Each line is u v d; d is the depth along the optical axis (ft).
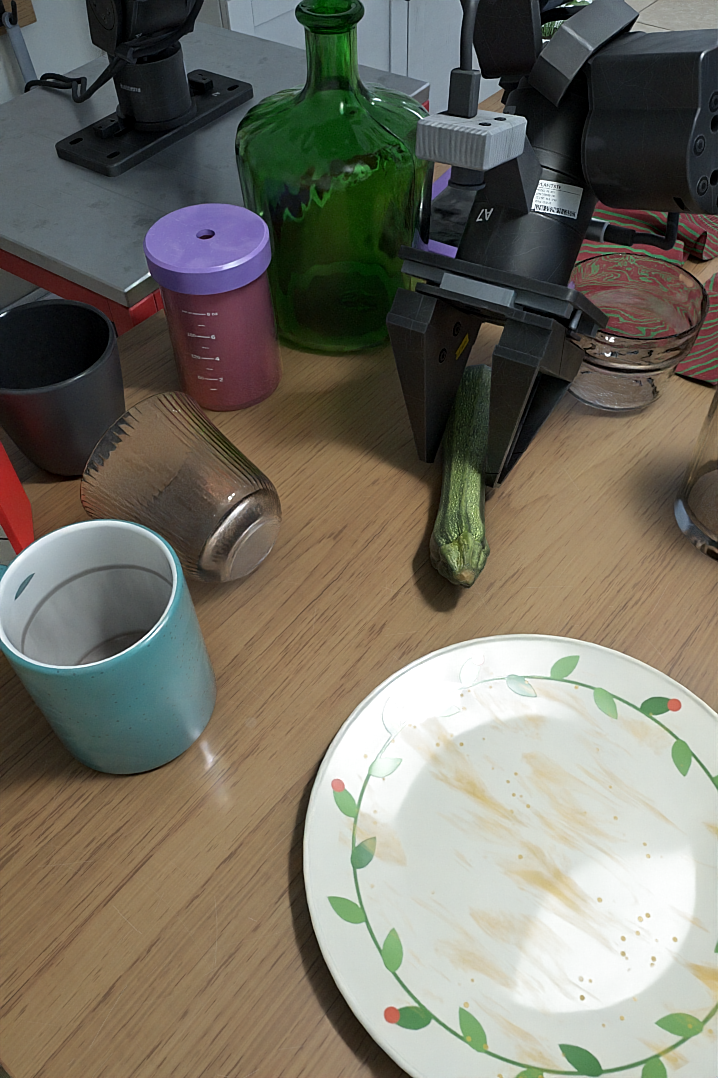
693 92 1.159
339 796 1.246
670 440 1.767
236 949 1.165
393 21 5.696
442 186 2.352
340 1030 1.099
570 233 1.424
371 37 5.632
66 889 1.223
